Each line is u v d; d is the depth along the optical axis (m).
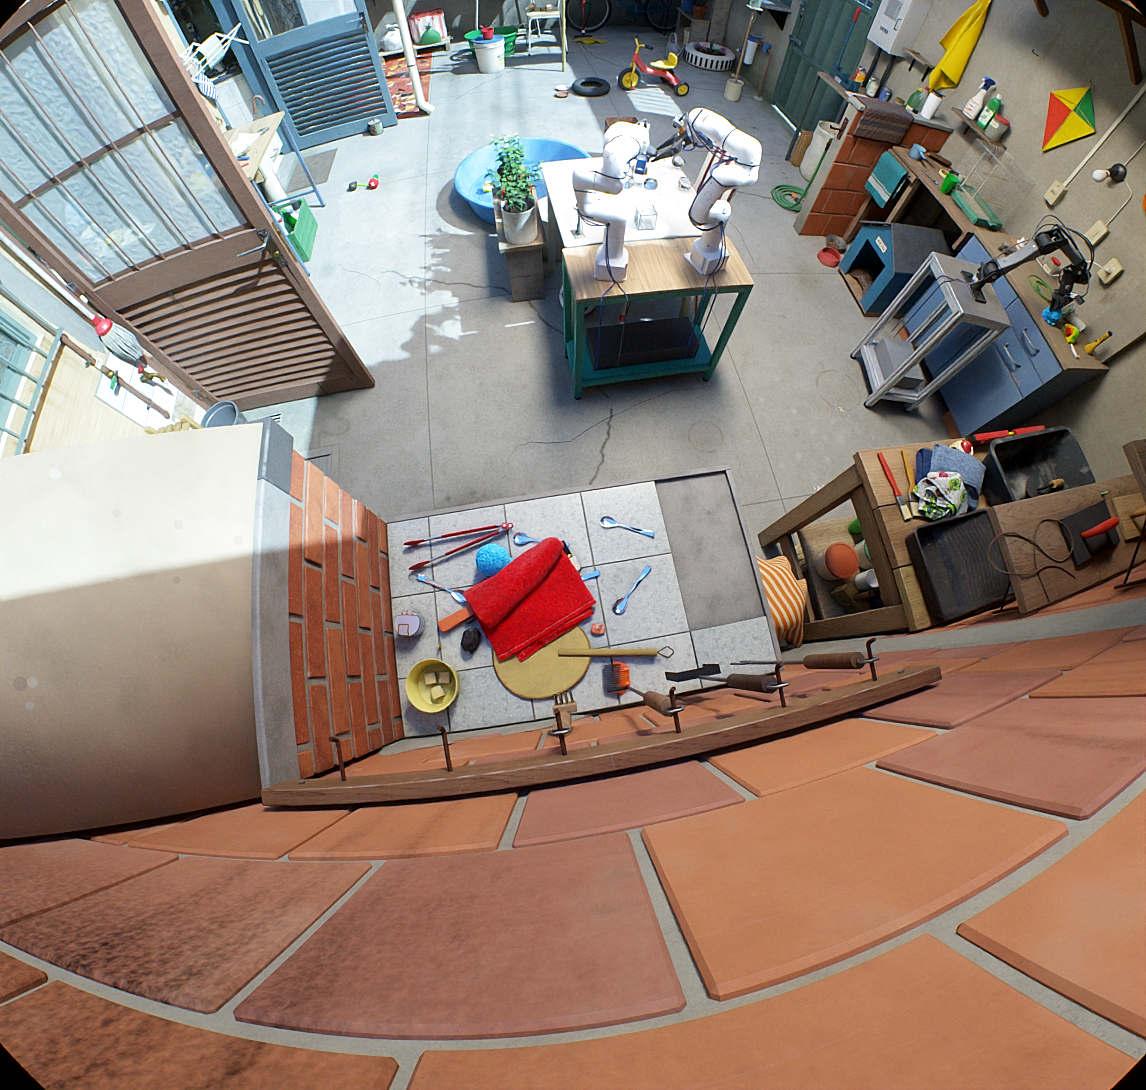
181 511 0.472
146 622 0.403
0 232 0.738
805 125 3.055
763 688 0.524
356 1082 0.085
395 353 2.337
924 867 0.153
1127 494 0.814
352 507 0.925
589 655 0.999
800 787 0.301
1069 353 1.414
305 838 0.342
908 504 1.189
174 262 1.247
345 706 0.731
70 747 0.291
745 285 1.626
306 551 0.700
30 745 0.256
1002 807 0.171
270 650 0.539
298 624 0.641
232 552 0.525
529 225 1.956
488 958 0.161
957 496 1.108
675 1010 0.118
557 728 0.511
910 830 0.189
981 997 0.072
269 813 0.417
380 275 2.527
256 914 0.195
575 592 1.026
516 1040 0.112
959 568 1.101
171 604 0.435
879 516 1.189
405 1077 0.093
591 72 3.467
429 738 0.924
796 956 0.126
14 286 0.882
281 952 0.164
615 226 1.400
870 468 1.220
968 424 2.051
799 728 0.483
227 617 0.496
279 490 0.624
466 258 2.560
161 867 0.243
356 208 2.756
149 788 0.348
